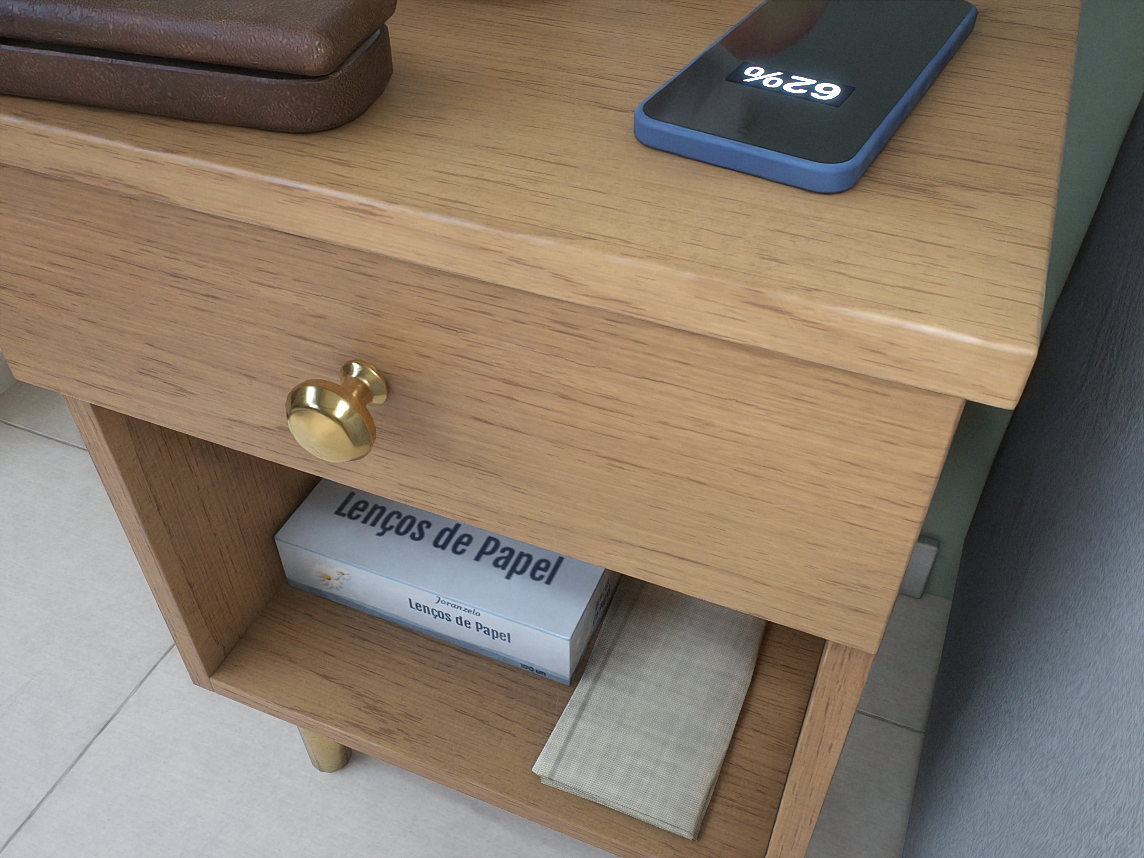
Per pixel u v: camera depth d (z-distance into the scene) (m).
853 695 0.412
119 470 0.531
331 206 0.310
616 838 0.583
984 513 0.688
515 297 0.318
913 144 0.328
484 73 0.367
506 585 0.651
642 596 0.701
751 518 0.340
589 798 0.598
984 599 0.576
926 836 0.525
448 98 0.352
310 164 0.318
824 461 0.312
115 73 0.330
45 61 0.335
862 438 0.300
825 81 0.339
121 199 0.361
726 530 0.349
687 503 0.348
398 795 0.769
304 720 0.644
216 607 0.648
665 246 0.284
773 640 0.682
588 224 0.293
